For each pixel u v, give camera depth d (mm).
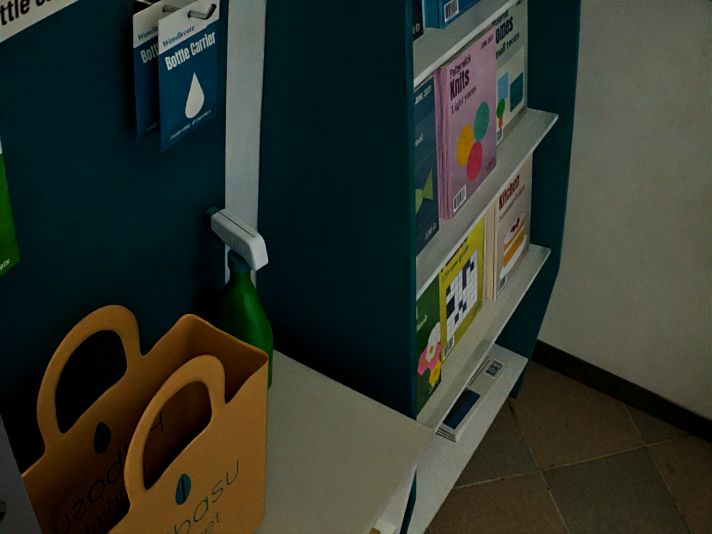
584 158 2023
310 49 1087
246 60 1100
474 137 1510
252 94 1151
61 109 799
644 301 2154
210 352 943
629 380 2320
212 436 838
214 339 925
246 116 1161
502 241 1815
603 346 2304
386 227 1191
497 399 2126
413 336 1291
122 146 916
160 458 998
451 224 1493
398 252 1205
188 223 1109
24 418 938
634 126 1905
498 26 1559
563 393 2375
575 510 2083
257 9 1069
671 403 2274
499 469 2164
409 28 1006
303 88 1128
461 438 2026
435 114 1394
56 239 875
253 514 1043
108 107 865
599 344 2308
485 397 2094
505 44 1611
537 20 1707
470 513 2058
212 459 860
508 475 2152
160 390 705
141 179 974
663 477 2177
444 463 1968
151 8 811
